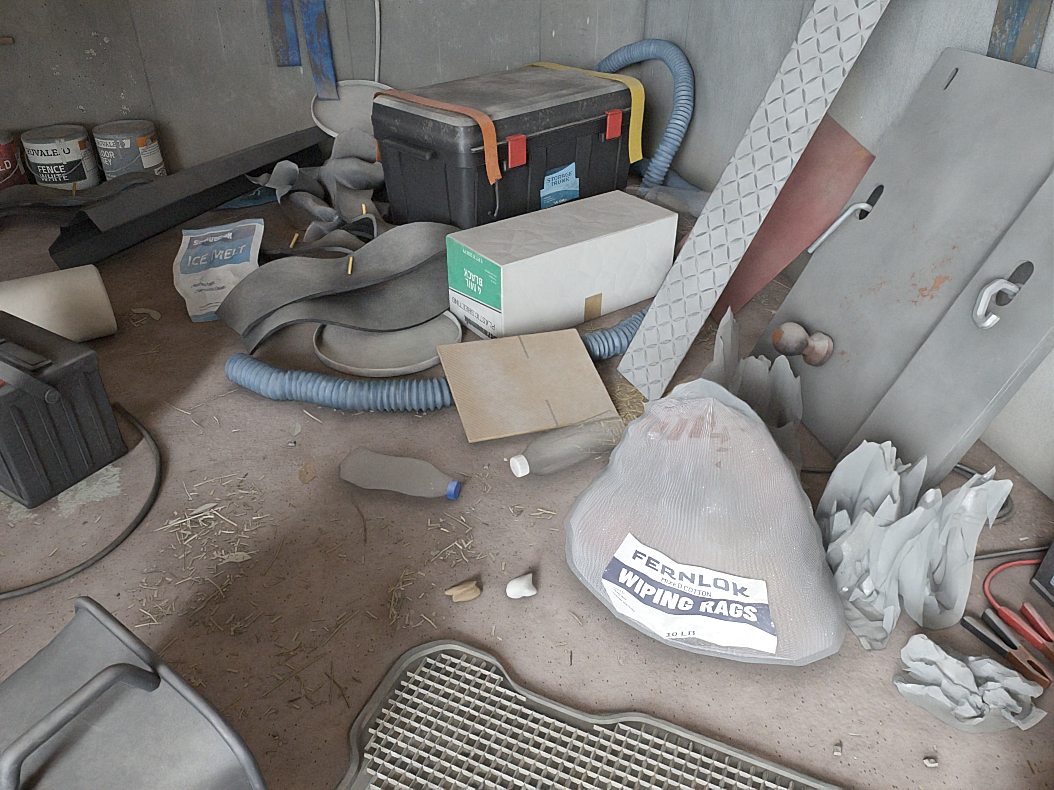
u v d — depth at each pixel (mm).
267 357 1552
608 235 1603
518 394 1366
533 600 1029
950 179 1210
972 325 1088
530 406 1353
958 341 1102
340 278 1659
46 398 1123
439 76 2509
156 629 986
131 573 1066
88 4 2196
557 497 1202
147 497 1197
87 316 1534
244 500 1193
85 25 2222
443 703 895
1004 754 849
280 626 991
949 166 1218
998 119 1159
